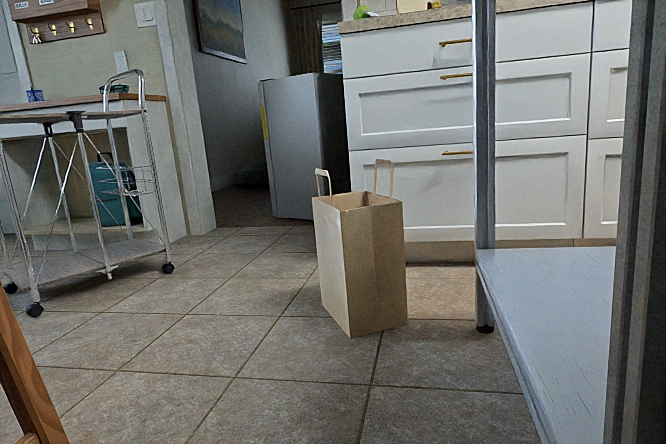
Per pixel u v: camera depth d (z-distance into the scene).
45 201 2.537
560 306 0.739
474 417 0.825
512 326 0.685
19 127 2.189
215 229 2.623
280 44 6.484
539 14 1.349
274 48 6.225
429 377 0.963
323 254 1.291
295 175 2.591
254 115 5.441
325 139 2.461
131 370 1.099
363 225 1.119
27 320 1.475
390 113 1.525
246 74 5.241
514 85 1.419
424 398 0.893
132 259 1.753
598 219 1.451
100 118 1.854
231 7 4.810
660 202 0.246
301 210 2.627
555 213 1.486
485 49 0.982
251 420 0.870
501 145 1.464
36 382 0.571
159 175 2.300
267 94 2.581
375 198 1.301
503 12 1.373
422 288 1.462
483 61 0.989
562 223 1.485
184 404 0.941
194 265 1.936
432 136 1.505
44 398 0.579
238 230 2.550
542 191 1.478
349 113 1.548
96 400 0.983
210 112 4.353
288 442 0.801
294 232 2.382
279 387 0.973
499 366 0.982
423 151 1.524
